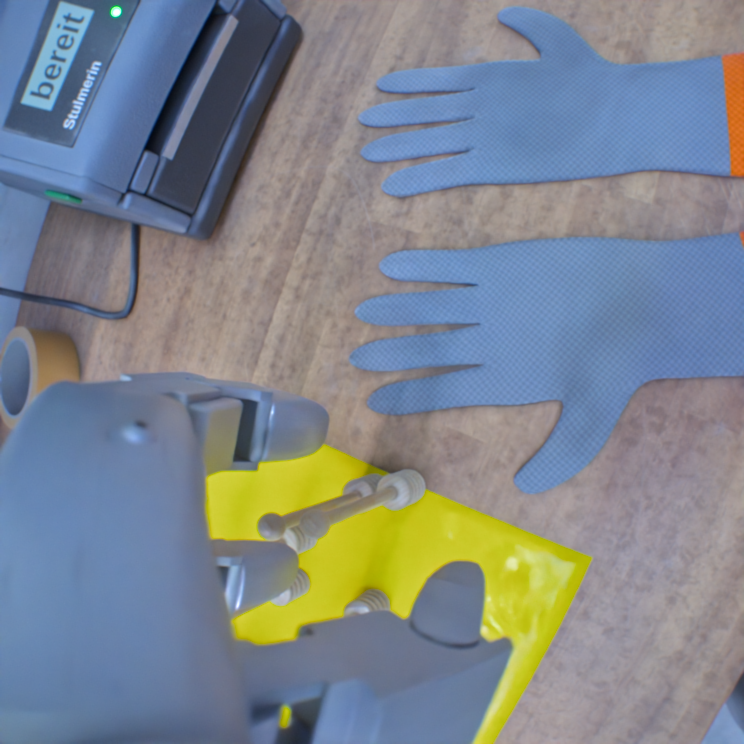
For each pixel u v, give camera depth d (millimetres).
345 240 320
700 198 227
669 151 230
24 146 246
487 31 284
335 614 308
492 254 273
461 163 282
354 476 308
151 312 398
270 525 201
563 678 244
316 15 347
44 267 493
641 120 236
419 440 291
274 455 158
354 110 324
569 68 254
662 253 232
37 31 238
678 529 226
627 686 227
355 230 317
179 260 387
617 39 247
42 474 55
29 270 511
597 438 244
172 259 391
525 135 265
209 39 287
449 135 286
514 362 263
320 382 322
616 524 240
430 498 286
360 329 312
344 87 329
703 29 225
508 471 268
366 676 69
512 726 253
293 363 332
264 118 359
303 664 69
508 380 265
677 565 224
